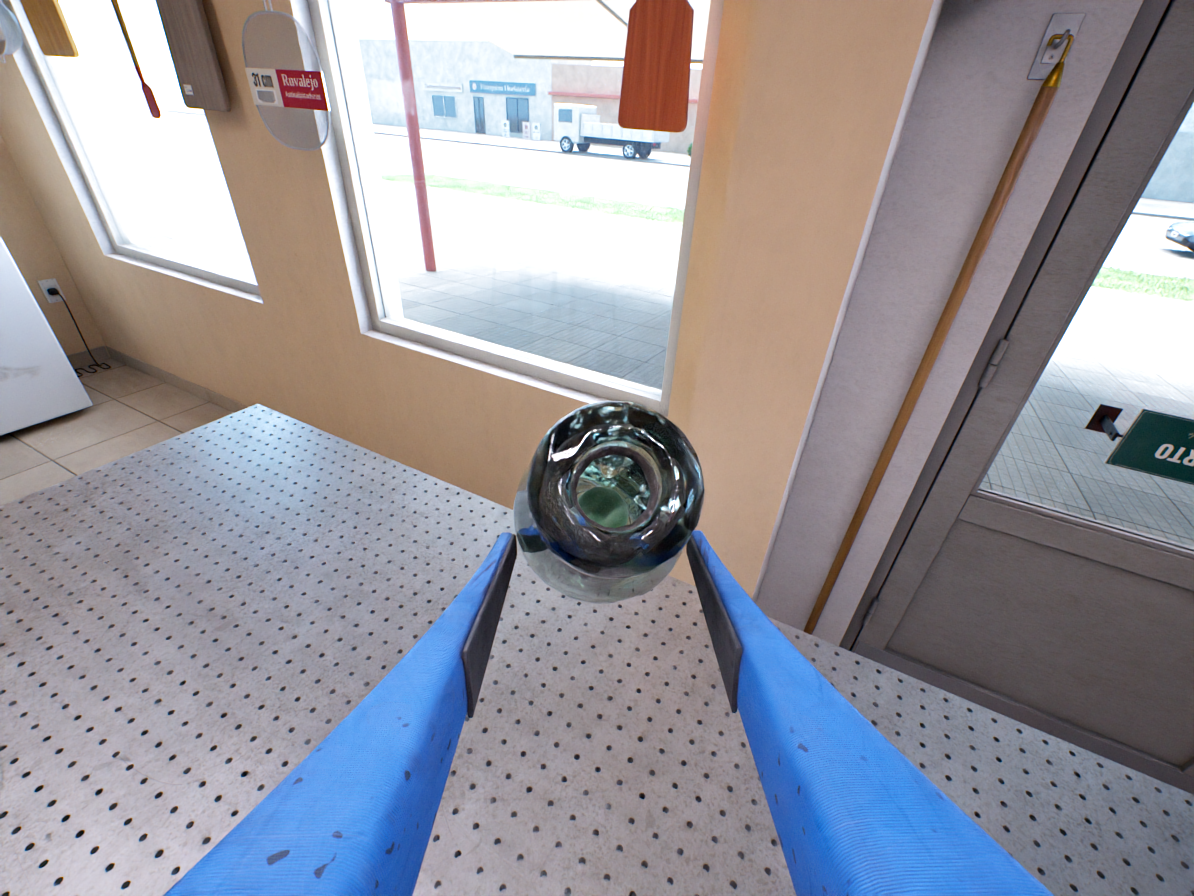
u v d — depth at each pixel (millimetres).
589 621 690
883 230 985
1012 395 1055
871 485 1182
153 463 919
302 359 2106
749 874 468
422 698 84
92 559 728
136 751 523
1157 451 943
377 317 1850
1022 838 505
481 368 1669
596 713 585
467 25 4869
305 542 780
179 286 2295
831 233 731
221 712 561
